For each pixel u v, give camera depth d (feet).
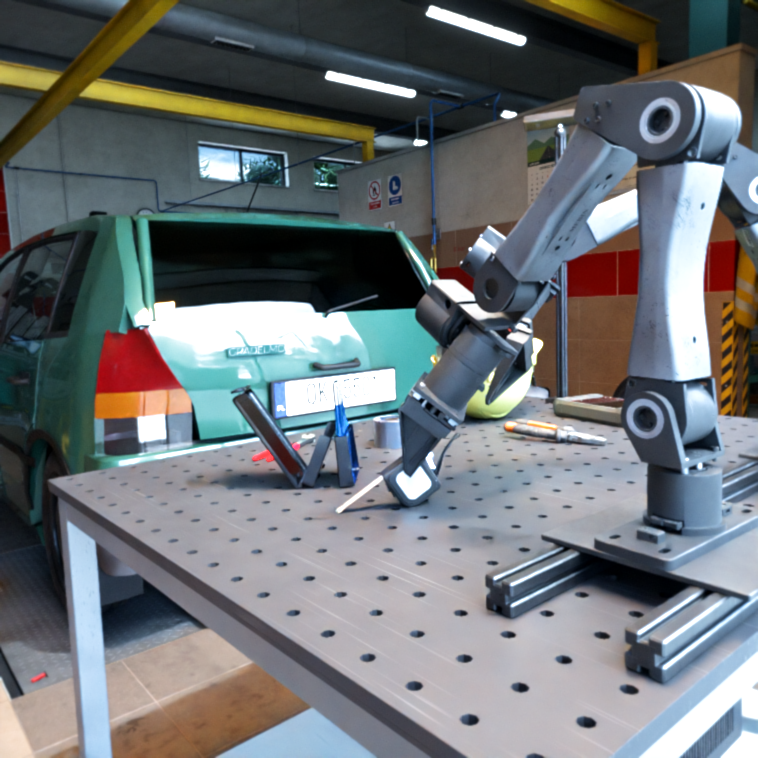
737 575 1.789
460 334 2.711
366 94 34.106
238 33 21.395
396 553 2.344
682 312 1.996
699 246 2.021
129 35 11.440
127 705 6.062
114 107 34.813
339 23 25.441
